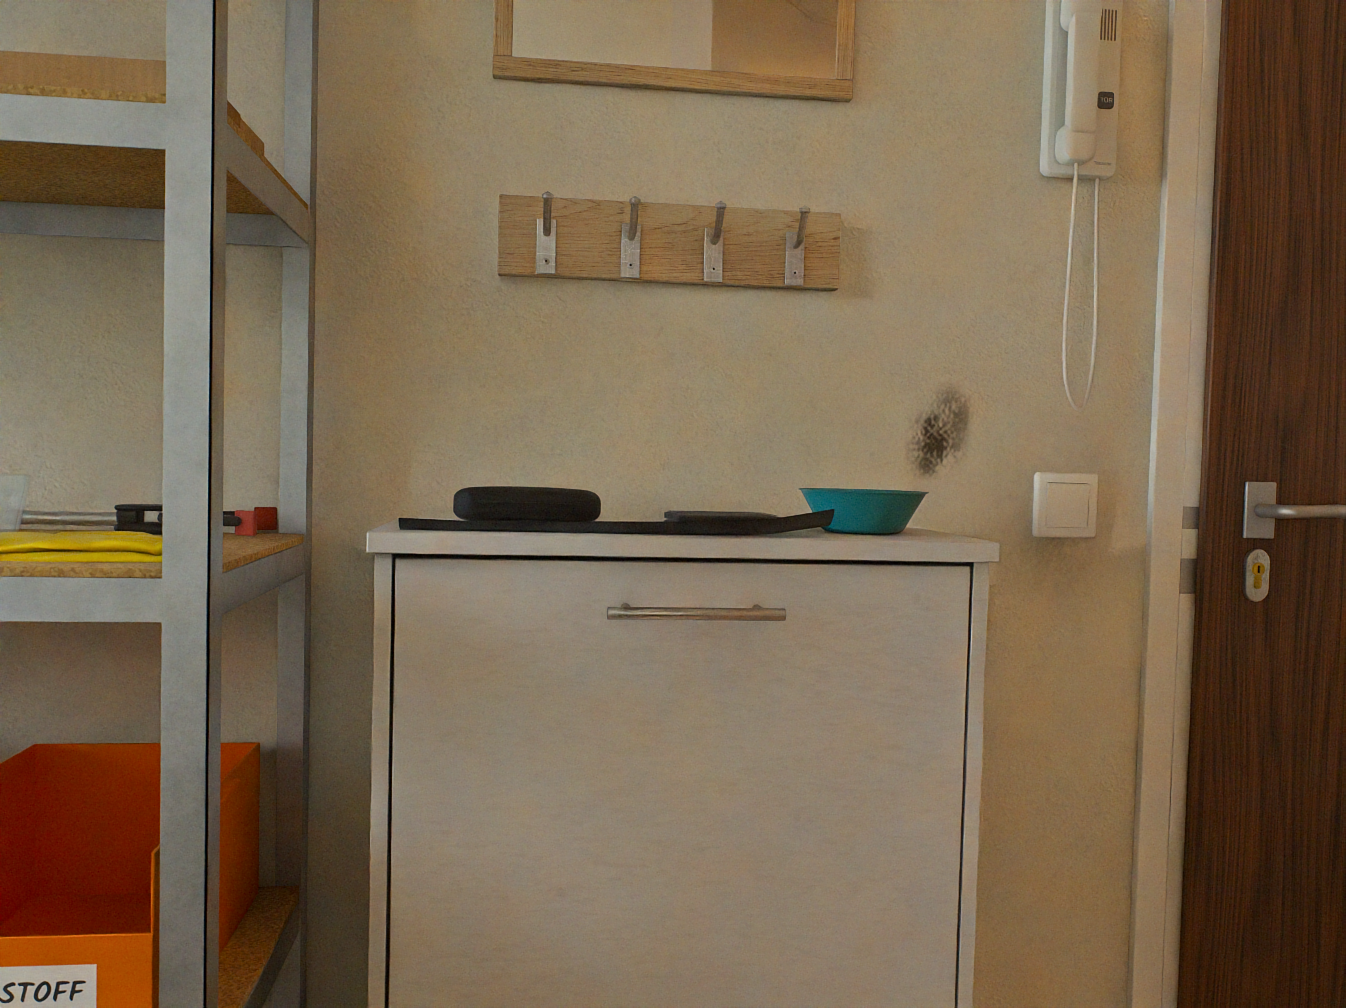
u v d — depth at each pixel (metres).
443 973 1.067
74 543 0.902
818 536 1.126
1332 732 1.412
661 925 1.091
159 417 1.249
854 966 1.118
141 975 0.890
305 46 1.231
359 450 1.278
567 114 1.291
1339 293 1.388
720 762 1.092
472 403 1.291
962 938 1.131
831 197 1.333
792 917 1.107
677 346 1.318
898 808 1.116
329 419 1.272
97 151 0.985
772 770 1.099
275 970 1.126
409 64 1.267
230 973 1.050
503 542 1.045
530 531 1.080
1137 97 1.376
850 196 1.336
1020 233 1.364
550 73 1.269
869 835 1.114
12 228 1.199
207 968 0.875
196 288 0.849
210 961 0.883
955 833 1.125
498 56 1.262
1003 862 1.396
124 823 1.217
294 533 1.251
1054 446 1.381
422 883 1.061
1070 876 1.408
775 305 1.331
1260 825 1.405
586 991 1.085
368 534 1.029
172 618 0.857
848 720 1.106
